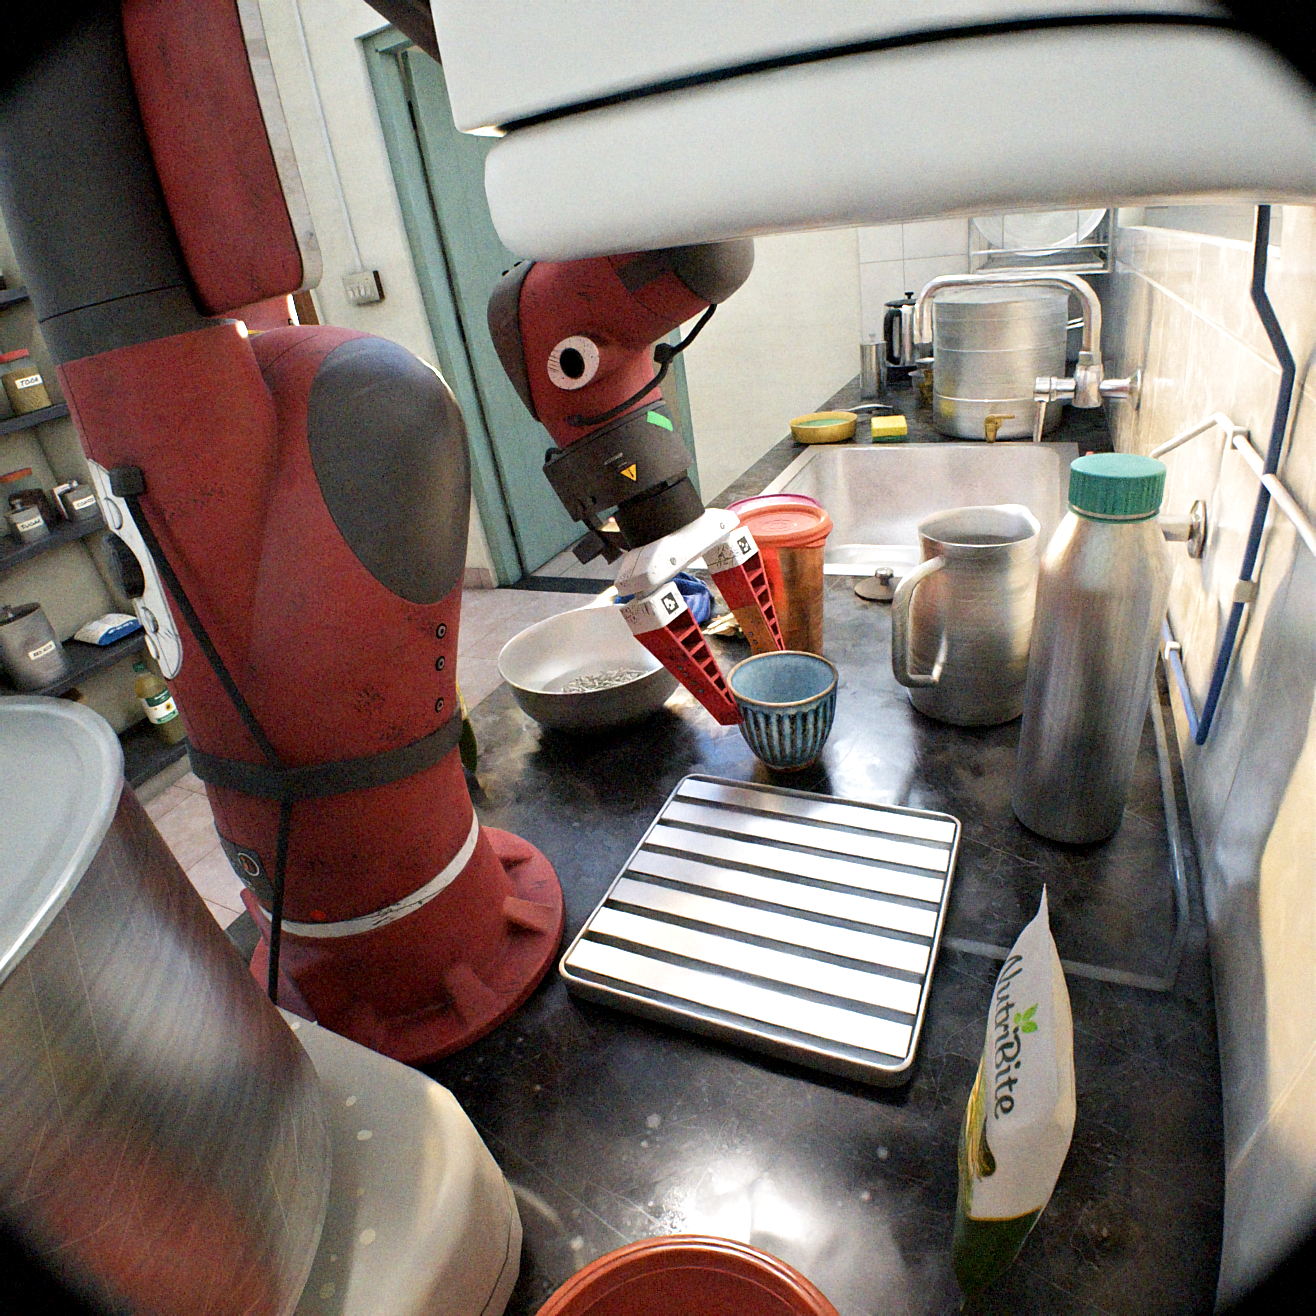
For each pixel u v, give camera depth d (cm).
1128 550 39.2
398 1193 25.9
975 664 58.9
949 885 45.2
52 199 24.5
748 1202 32.8
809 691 62.0
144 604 32.8
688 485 54.5
